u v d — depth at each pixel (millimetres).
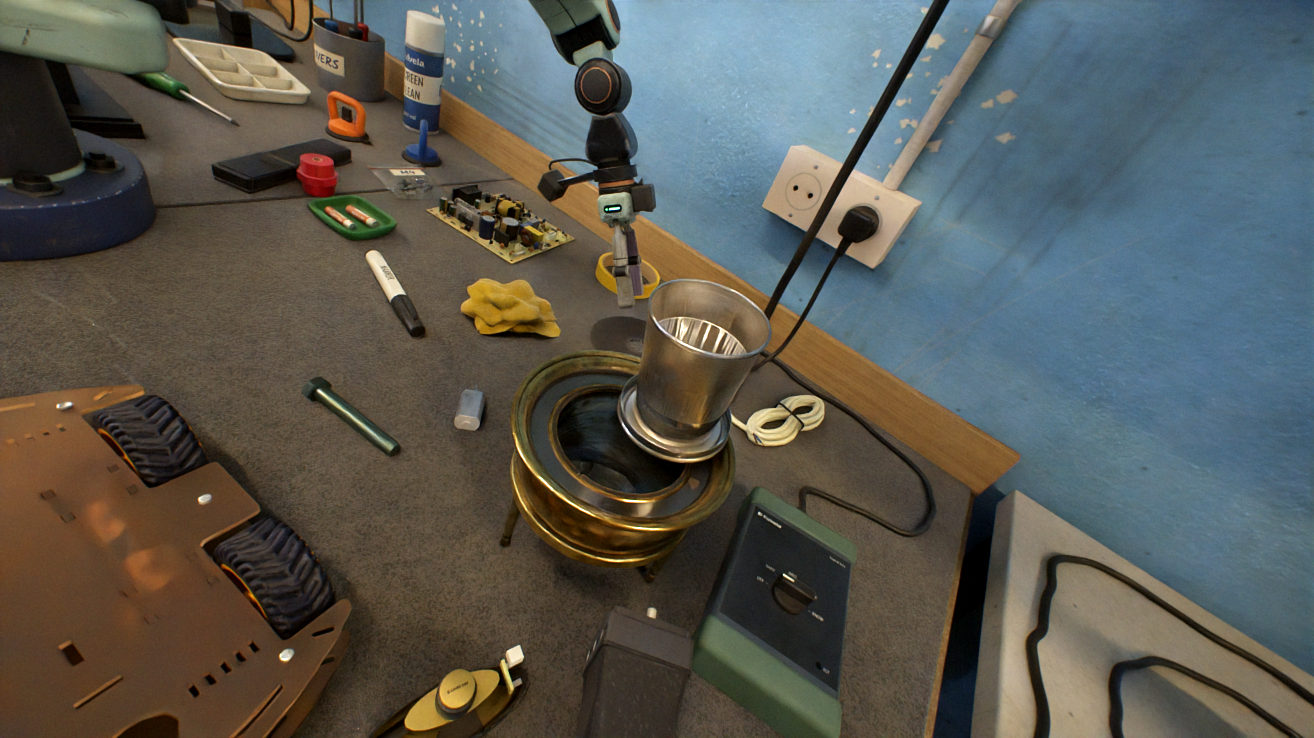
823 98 583
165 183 561
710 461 342
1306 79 403
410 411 426
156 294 441
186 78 766
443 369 475
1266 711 447
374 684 281
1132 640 458
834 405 632
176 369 391
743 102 636
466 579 336
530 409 323
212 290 463
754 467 503
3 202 406
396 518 353
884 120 555
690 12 641
